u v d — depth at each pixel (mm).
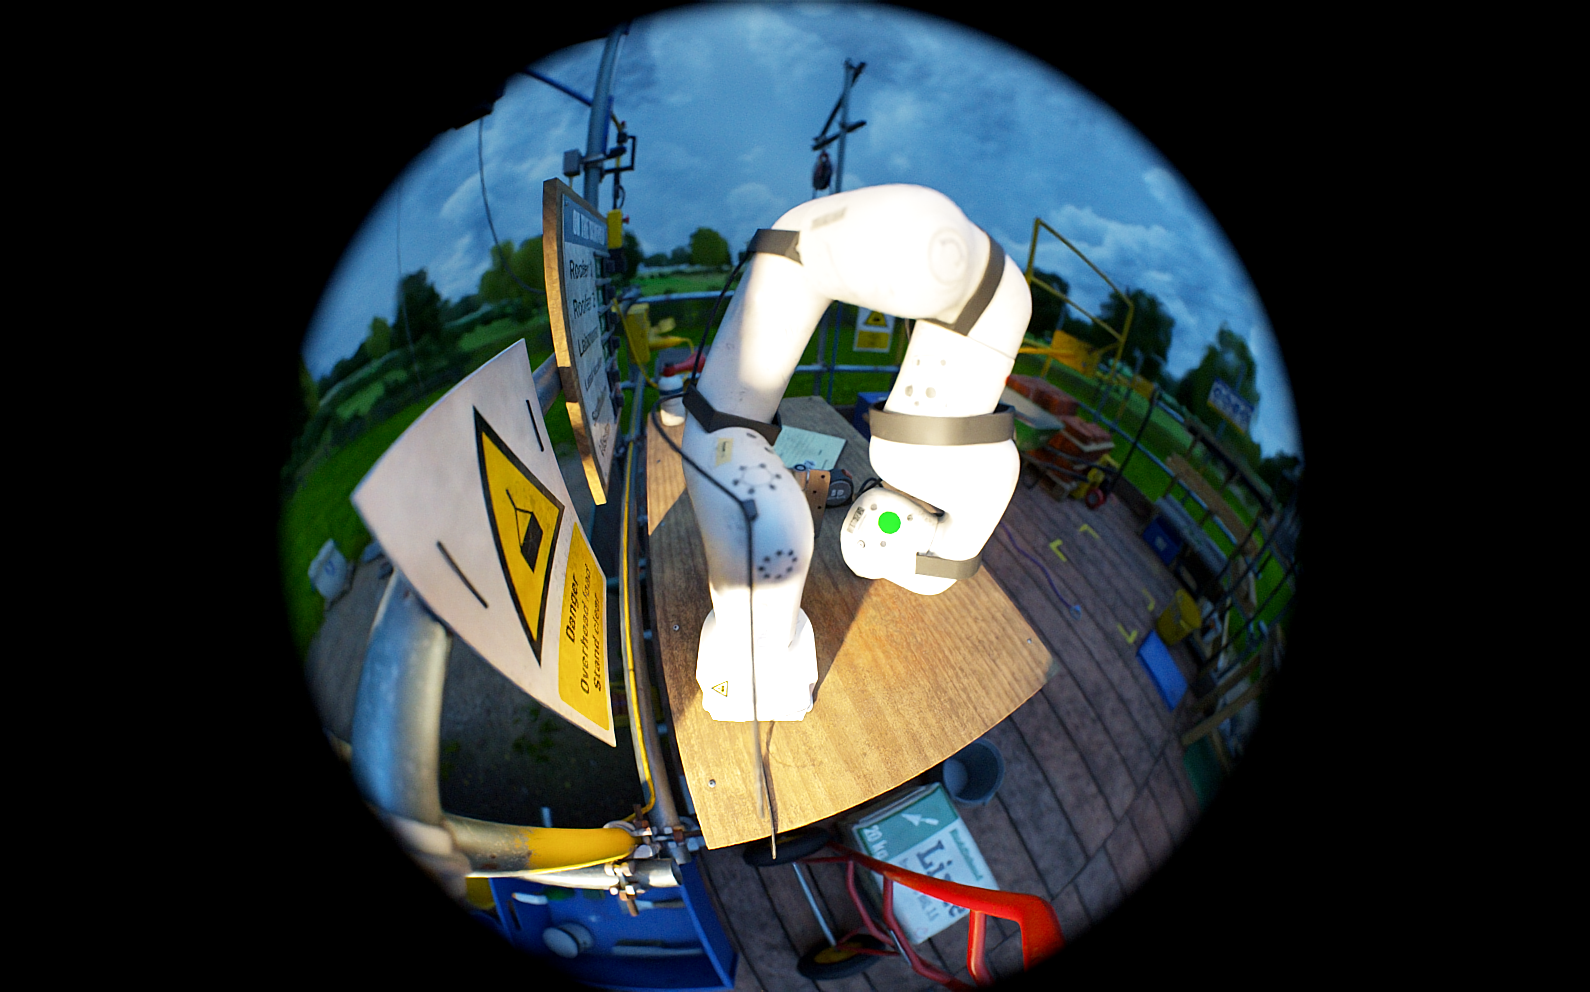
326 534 3129
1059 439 2119
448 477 118
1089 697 987
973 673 391
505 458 190
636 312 959
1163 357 26287
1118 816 491
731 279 223
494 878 228
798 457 761
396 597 78
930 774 832
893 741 325
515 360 202
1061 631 1286
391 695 51
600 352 484
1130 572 1597
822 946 363
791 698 298
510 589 173
